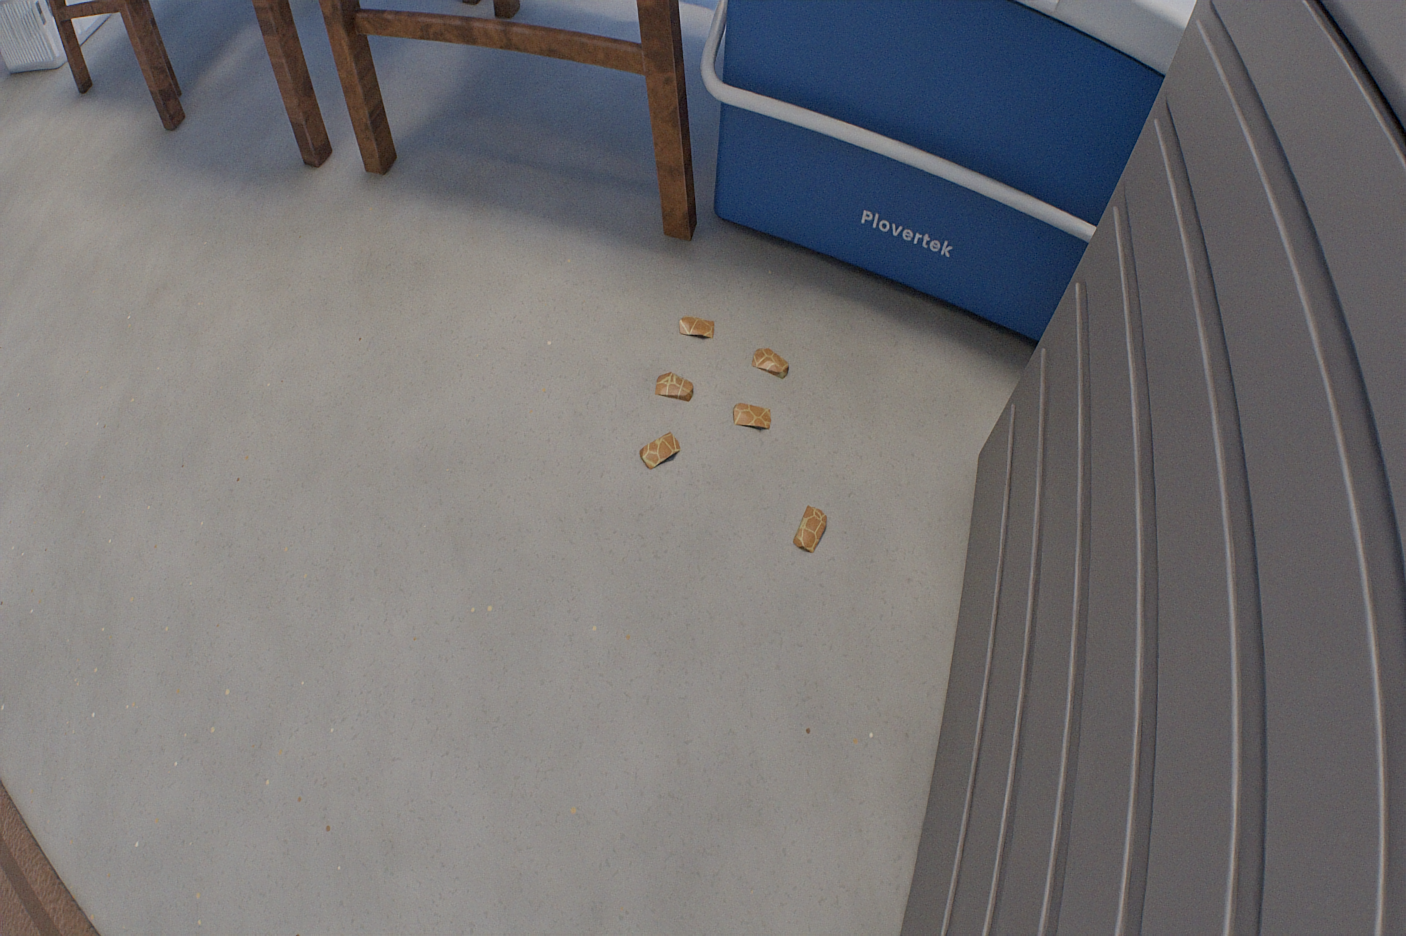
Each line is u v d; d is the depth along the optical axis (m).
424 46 0.975
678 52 0.616
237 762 0.473
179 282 0.722
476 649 0.537
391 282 0.723
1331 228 0.157
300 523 0.579
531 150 0.841
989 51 0.519
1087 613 0.310
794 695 0.534
